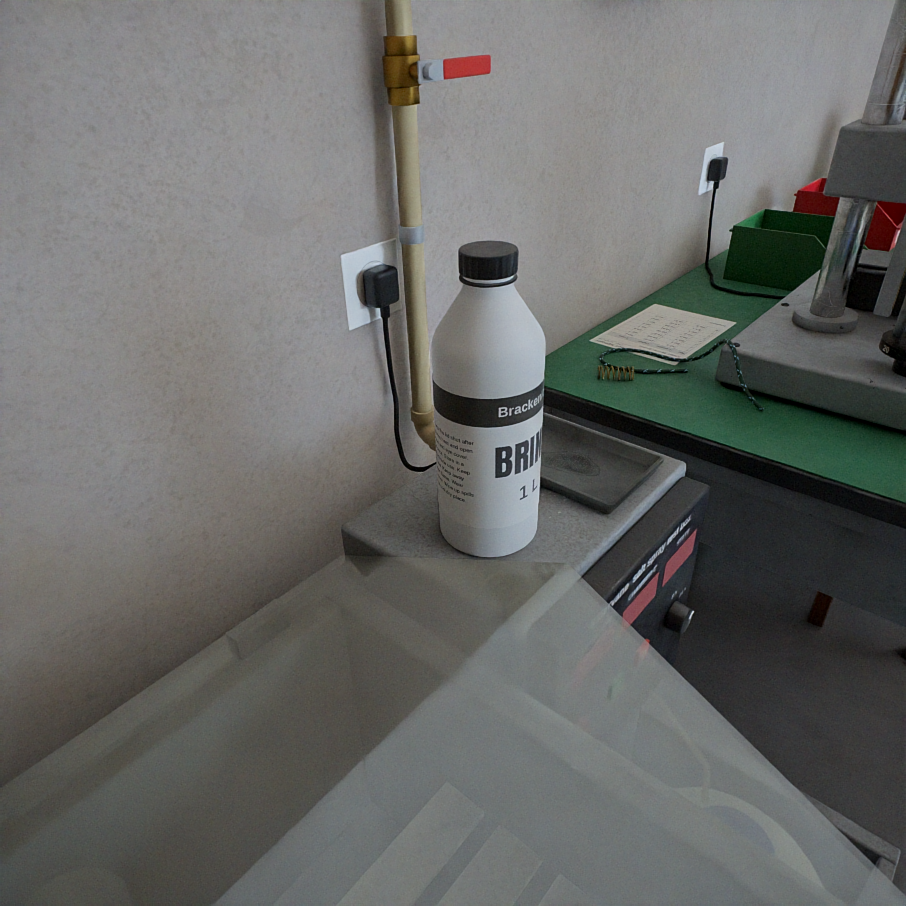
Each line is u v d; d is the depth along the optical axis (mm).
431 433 850
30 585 578
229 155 585
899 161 823
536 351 493
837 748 1373
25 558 567
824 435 841
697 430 860
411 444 904
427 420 849
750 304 1216
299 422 742
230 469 693
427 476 684
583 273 1096
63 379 542
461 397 499
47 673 616
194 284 599
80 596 615
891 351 818
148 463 622
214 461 675
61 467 564
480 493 539
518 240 935
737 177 1443
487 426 506
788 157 1635
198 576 707
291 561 804
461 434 516
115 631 655
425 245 800
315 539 823
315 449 773
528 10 804
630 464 689
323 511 817
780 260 1255
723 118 1297
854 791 1300
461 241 846
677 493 665
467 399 498
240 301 638
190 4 525
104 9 485
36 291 508
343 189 686
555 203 973
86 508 592
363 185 703
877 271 983
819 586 895
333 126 653
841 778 1321
